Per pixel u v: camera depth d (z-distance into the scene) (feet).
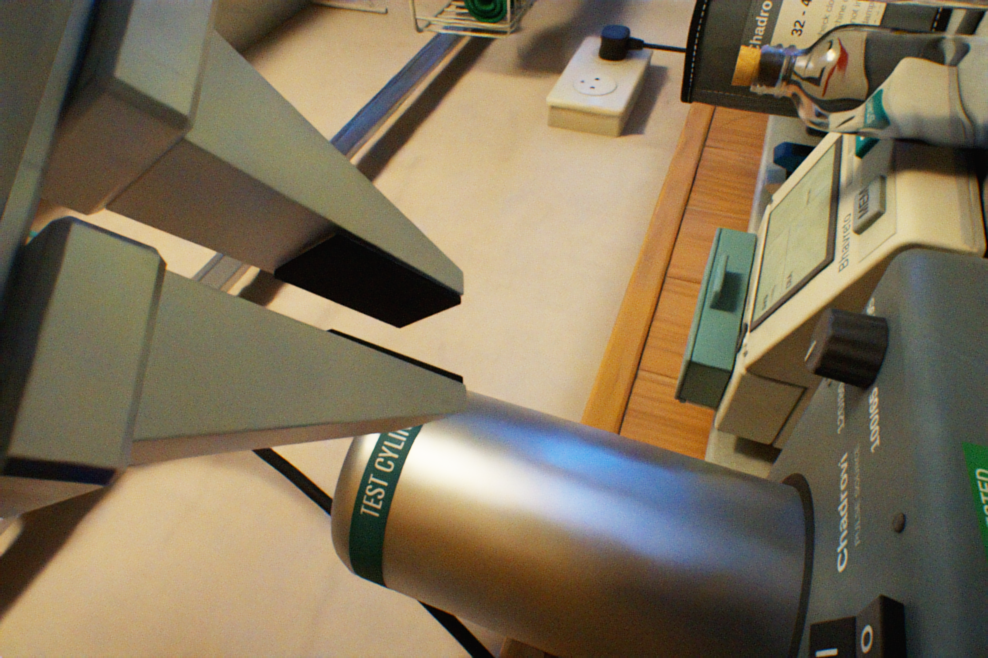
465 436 0.761
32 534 1.248
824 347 0.596
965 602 0.378
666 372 1.421
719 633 0.635
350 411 0.306
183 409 0.237
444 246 1.786
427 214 1.887
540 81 2.412
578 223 1.832
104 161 0.276
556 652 0.729
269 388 0.271
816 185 1.044
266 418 0.266
